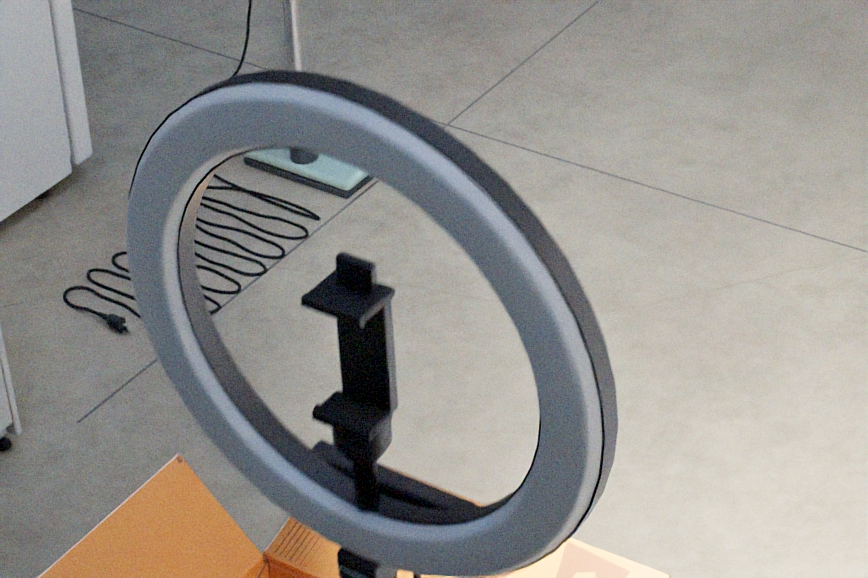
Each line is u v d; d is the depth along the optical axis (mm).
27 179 3585
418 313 3329
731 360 3178
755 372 3147
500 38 4181
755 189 3627
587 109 3908
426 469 2970
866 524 2810
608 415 812
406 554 910
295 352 3242
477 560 882
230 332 3296
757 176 3666
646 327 3269
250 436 945
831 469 2925
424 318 3315
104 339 3286
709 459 2962
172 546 2277
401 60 4112
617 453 2985
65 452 3023
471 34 4201
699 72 4022
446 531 893
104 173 3756
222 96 851
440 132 806
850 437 2989
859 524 2811
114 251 3520
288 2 3550
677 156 3740
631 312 3308
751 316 3282
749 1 4288
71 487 2949
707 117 3863
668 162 3723
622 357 3199
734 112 3876
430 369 3191
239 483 2952
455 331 3280
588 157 3750
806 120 3837
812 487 2891
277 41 4204
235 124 849
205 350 944
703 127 3830
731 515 2846
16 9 3459
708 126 3833
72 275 3456
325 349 3247
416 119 808
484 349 3233
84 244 3542
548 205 3609
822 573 2724
